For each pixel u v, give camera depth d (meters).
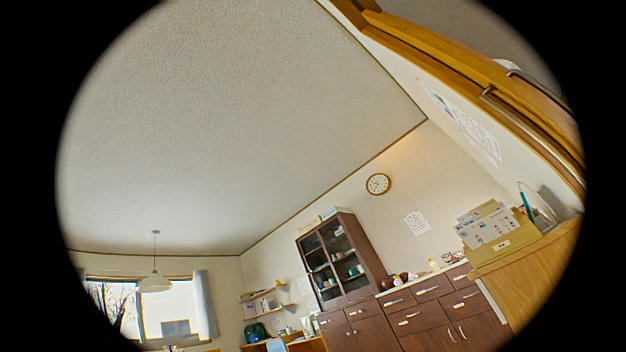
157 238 2.782
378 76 1.758
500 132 0.676
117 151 1.555
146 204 2.167
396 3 1.279
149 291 2.281
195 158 1.889
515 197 1.568
